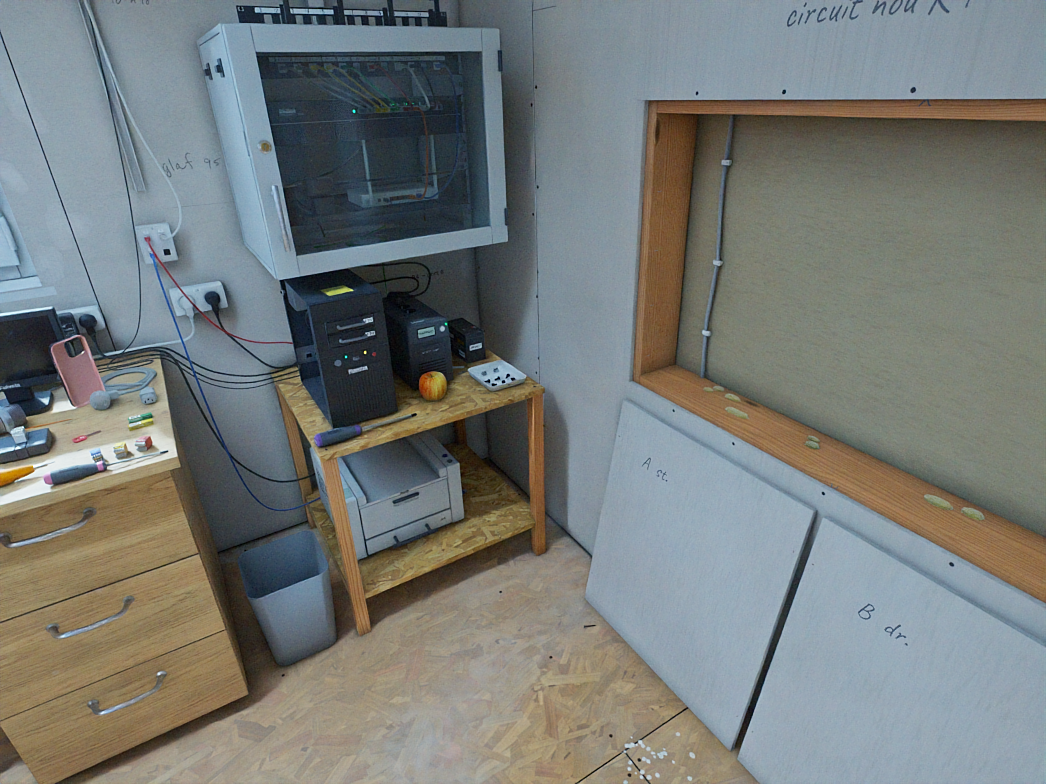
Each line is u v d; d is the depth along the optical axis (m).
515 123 1.661
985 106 0.763
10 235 1.498
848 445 1.193
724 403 1.356
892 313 1.053
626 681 1.525
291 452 1.976
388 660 1.604
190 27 1.456
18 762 1.387
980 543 0.928
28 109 1.364
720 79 1.069
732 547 1.293
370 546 1.738
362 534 1.714
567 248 1.603
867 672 1.066
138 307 1.617
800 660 1.179
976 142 0.885
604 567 1.679
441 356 1.689
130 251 1.561
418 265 1.991
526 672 1.558
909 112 0.838
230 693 1.437
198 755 1.388
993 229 0.895
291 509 1.957
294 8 1.309
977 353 0.955
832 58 0.896
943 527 0.964
